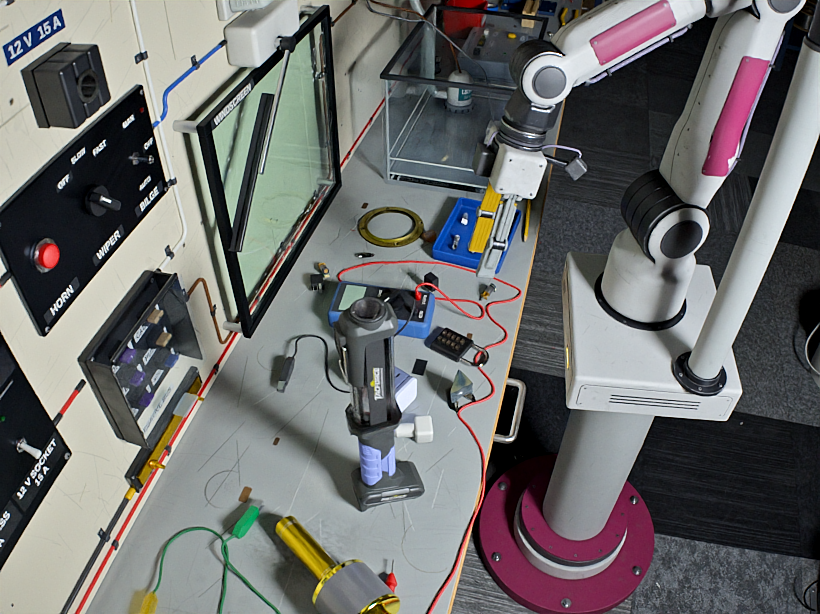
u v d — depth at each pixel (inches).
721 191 115.93
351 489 36.25
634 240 42.29
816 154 127.21
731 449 77.29
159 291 32.40
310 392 40.99
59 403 26.91
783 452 76.61
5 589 24.42
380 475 33.68
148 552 33.30
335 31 49.43
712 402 40.38
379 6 58.26
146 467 33.79
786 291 97.19
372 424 30.49
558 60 30.89
